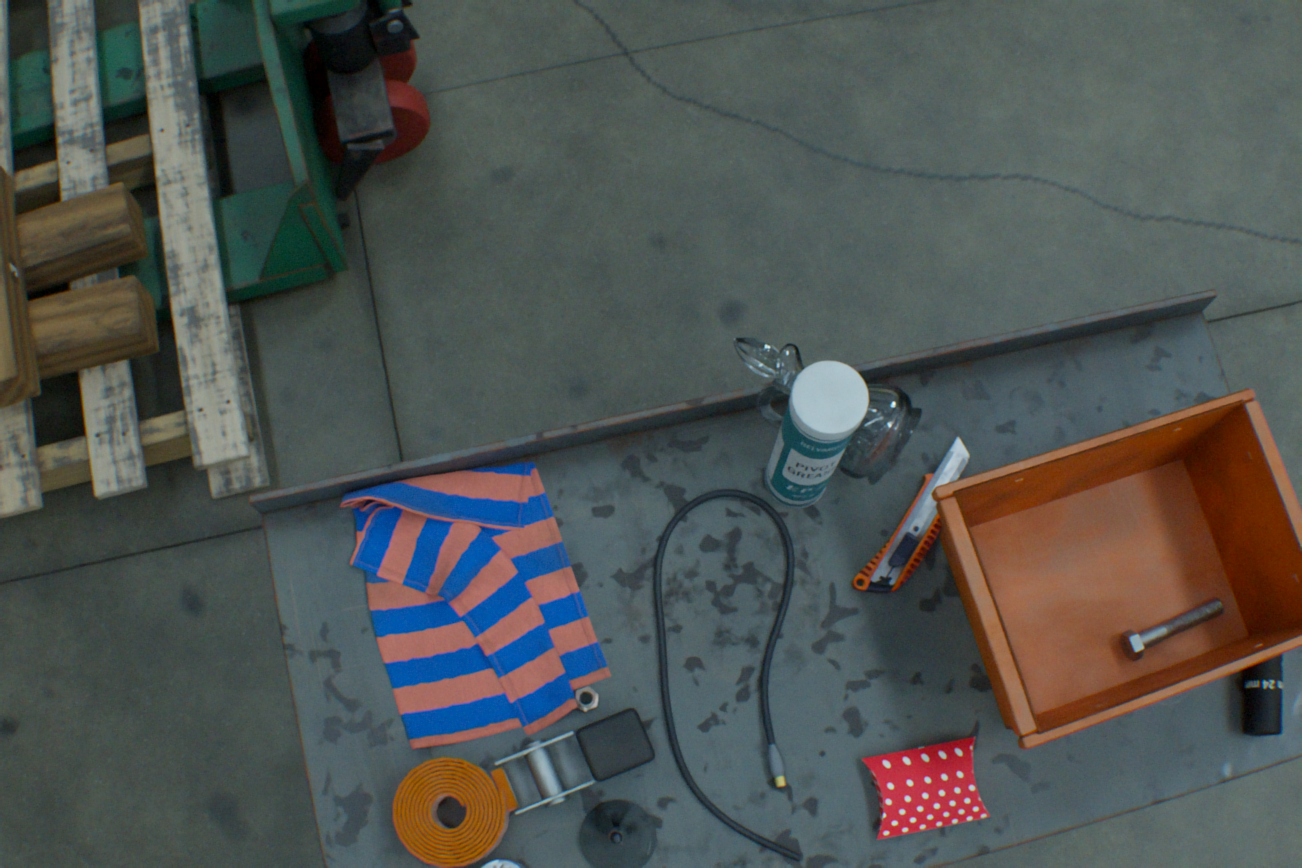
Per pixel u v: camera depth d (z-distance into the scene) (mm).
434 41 2208
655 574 1194
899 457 1229
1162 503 1211
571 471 1226
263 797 1868
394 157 2132
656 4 2227
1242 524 1148
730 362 2048
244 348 2043
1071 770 1149
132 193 2134
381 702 1168
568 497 1219
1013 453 1230
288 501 1197
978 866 1840
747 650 1181
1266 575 1127
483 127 2161
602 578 1199
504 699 1167
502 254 2098
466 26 2216
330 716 1164
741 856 1131
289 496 1184
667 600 1193
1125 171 2142
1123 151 2152
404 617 1187
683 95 2177
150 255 2018
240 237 2025
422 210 2120
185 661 1922
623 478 1224
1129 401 1244
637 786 1148
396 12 1854
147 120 2172
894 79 2186
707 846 1133
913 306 2074
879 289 2081
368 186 2133
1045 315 2070
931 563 1202
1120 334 1262
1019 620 1182
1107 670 1168
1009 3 2232
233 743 1889
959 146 2152
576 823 1139
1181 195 2130
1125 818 1855
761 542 1207
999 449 1231
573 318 2068
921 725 1161
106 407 1895
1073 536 1203
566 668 1175
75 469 1918
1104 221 2116
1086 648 1174
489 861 1130
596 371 2045
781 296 2078
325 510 1216
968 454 1218
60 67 2058
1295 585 1086
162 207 1983
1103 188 2132
